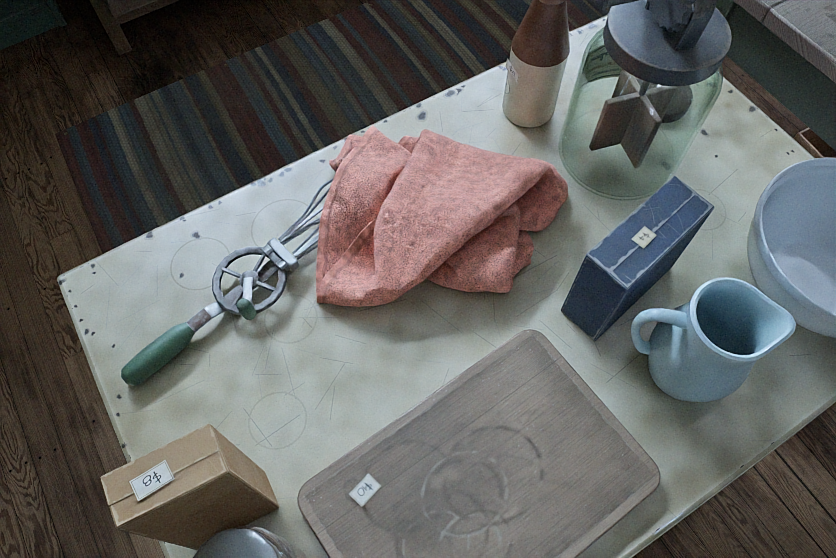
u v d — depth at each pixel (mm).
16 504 1332
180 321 695
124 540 1297
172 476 441
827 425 1383
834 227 707
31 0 1941
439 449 608
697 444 623
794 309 615
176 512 459
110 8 1800
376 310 698
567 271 716
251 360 673
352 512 583
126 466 445
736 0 927
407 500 587
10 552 1287
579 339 678
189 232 749
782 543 1272
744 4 918
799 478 1331
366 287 673
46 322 1532
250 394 655
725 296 579
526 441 610
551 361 648
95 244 1634
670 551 1271
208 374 666
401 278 669
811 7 887
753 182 770
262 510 578
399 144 784
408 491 591
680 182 618
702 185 768
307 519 581
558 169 783
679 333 574
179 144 1777
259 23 2009
